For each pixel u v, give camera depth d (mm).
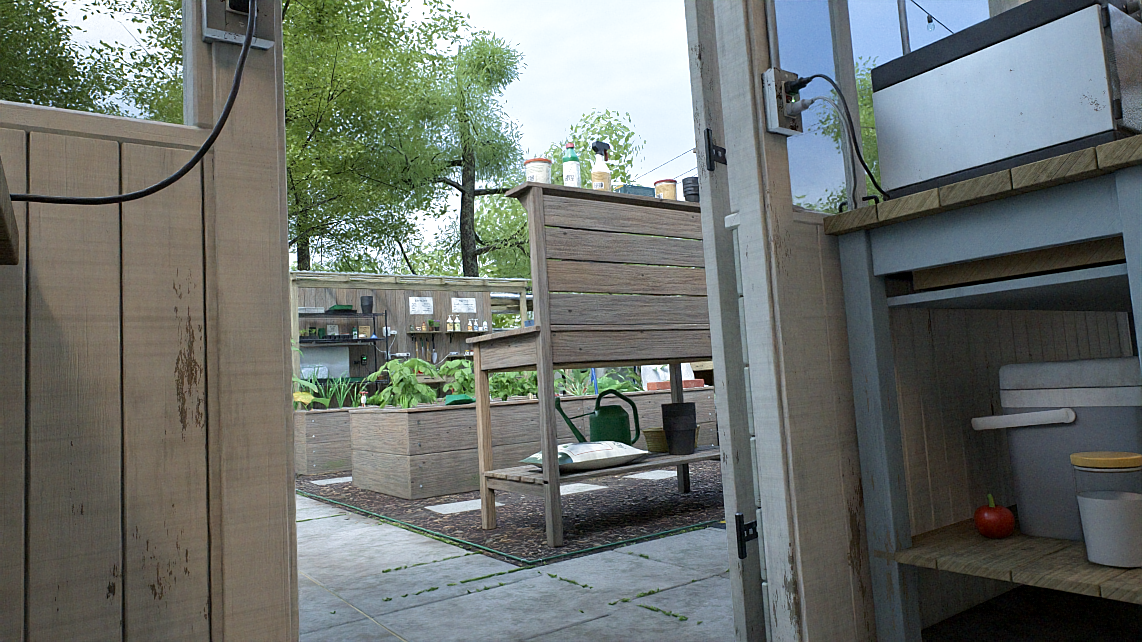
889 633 1391
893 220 1372
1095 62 1165
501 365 2926
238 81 735
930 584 1592
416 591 2134
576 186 2905
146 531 772
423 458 4058
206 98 854
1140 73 1373
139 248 797
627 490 3849
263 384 844
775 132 1427
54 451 735
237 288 839
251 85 873
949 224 1315
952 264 1357
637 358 2922
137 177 804
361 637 1757
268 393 846
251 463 827
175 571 784
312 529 3278
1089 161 1094
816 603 1353
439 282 9758
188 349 814
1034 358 1994
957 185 1255
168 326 805
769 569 1387
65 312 753
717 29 1512
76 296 760
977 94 1315
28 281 748
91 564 742
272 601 824
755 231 1414
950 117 1356
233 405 823
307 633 1813
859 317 1443
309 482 5214
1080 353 2169
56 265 753
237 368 830
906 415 1610
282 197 891
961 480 1711
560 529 2622
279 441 847
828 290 1498
